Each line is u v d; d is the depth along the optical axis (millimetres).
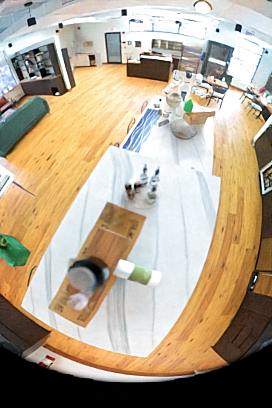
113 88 4433
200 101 3984
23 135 3079
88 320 424
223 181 2262
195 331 638
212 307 925
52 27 3745
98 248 688
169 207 997
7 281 1007
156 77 4791
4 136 2313
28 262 1357
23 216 1834
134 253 795
